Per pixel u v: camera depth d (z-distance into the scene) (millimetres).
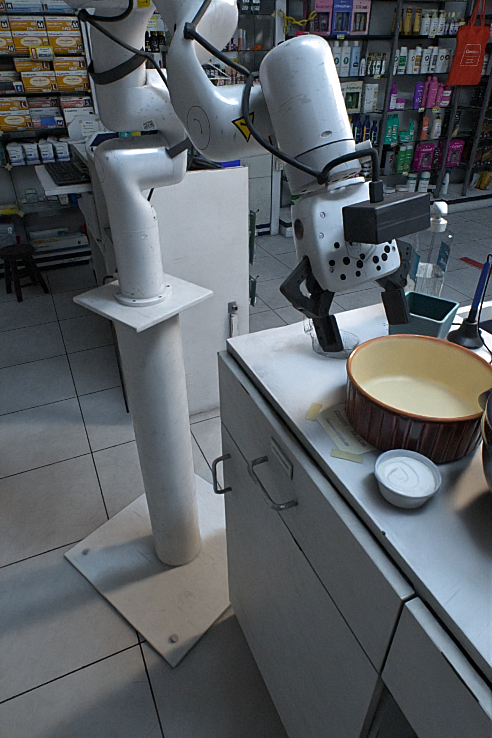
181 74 509
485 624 442
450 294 3114
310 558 689
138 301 1007
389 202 420
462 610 453
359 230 435
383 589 514
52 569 1510
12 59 3063
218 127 498
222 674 1254
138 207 914
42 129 3321
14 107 2957
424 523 535
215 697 1210
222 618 1376
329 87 459
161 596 1419
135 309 999
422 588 480
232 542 1124
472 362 678
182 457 1272
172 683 1238
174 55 517
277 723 1163
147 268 984
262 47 3510
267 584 931
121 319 963
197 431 2039
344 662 663
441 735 475
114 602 1406
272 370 787
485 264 776
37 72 2912
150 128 859
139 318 966
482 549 507
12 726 1163
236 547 1098
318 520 631
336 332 498
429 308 817
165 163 902
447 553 503
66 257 3509
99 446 1969
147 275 991
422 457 577
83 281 3341
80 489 1780
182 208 1634
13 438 2014
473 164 4481
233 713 1181
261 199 3890
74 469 1864
